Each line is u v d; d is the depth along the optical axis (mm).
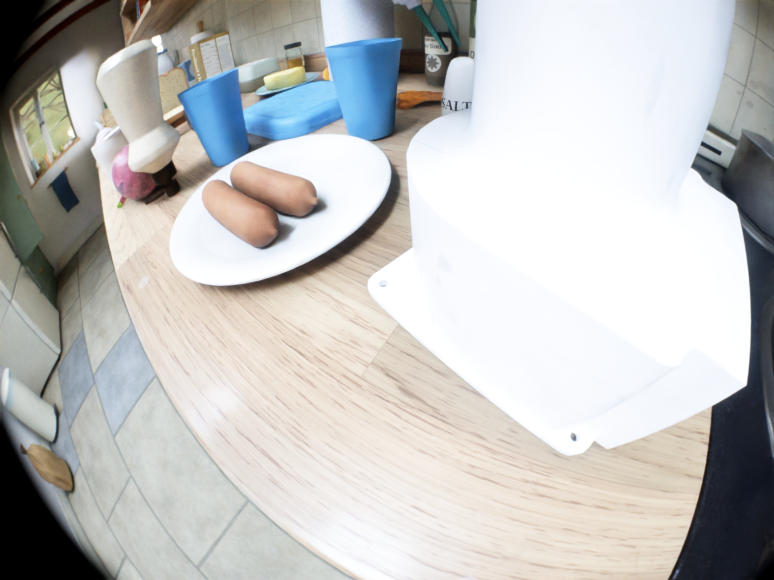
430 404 108
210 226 177
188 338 121
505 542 66
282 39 596
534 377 80
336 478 84
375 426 101
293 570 432
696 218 76
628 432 74
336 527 69
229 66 561
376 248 171
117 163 177
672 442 83
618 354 51
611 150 55
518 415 99
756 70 186
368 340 129
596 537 61
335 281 153
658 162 54
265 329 130
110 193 264
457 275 81
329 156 239
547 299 59
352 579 449
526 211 73
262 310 138
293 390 109
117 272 151
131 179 195
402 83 456
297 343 126
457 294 87
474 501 79
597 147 57
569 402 73
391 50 216
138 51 110
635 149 53
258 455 86
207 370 110
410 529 71
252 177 175
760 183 173
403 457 92
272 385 110
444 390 113
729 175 230
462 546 66
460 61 237
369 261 163
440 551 65
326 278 154
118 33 991
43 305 632
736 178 213
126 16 467
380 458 92
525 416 99
